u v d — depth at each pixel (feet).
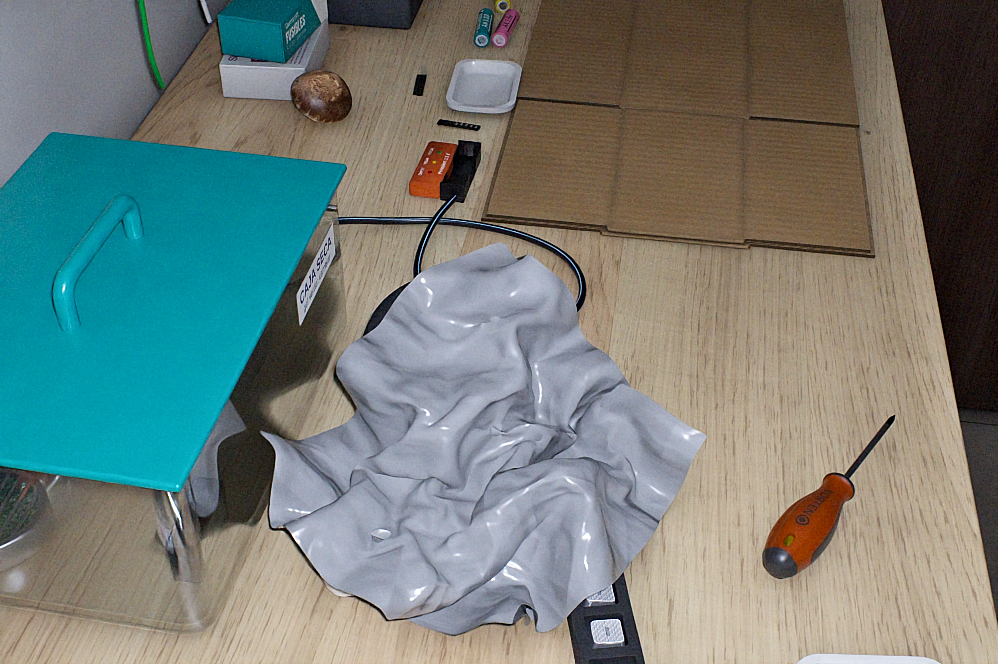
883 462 2.392
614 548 2.111
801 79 3.483
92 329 2.074
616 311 2.732
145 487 1.824
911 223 2.999
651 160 3.155
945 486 2.346
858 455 2.405
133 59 3.248
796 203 3.015
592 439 2.313
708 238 2.906
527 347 2.269
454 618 2.085
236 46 3.370
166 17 3.433
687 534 2.249
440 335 2.204
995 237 6.139
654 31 3.695
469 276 2.215
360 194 3.069
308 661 2.035
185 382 1.978
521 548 2.139
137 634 2.072
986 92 5.683
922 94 5.734
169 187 2.398
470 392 2.131
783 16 3.779
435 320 2.193
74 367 2.002
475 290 2.232
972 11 5.462
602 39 3.653
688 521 2.273
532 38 3.654
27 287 2.158
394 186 3.098
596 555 2.042
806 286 2.807
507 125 3.304
